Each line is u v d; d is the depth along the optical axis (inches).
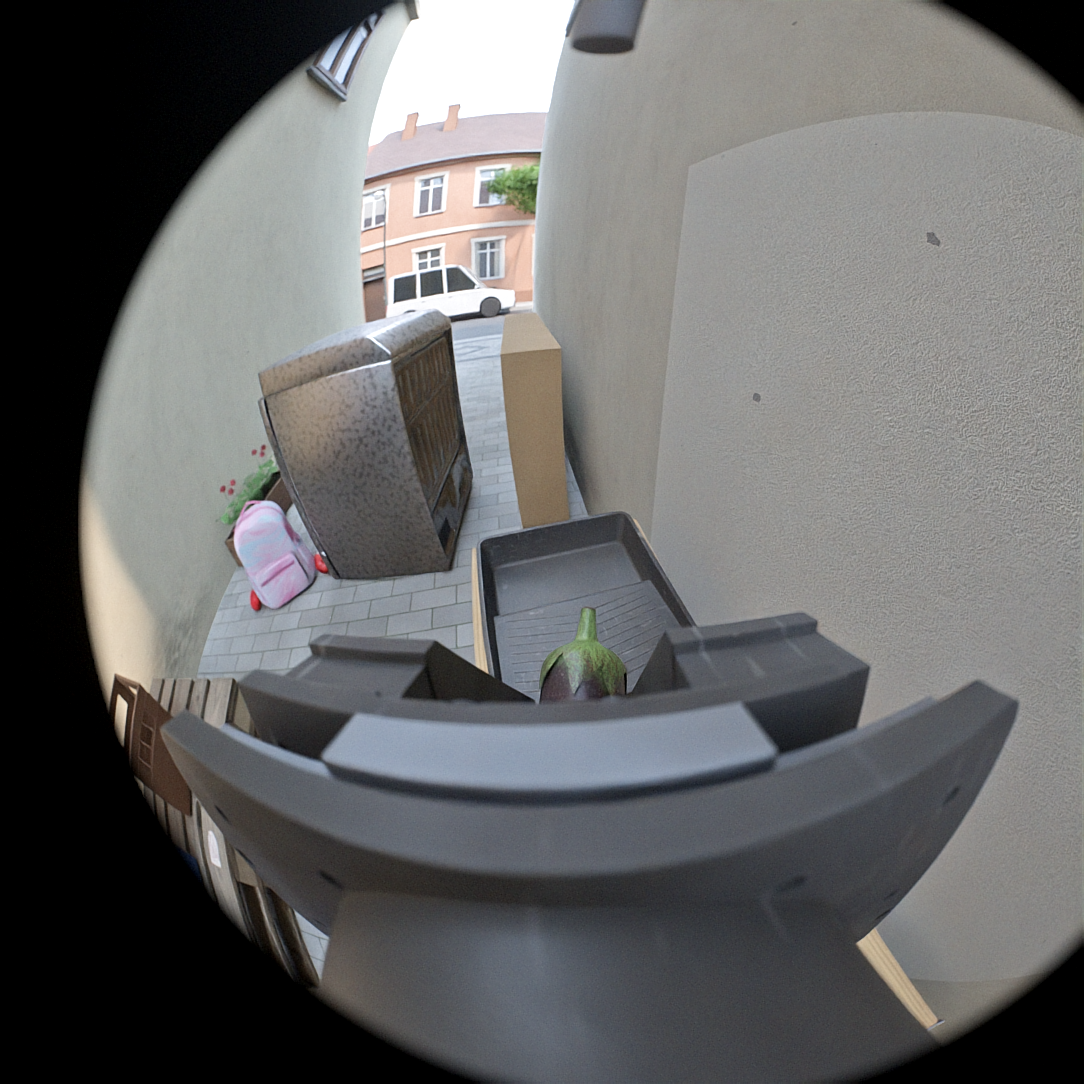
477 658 18.21
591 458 56.22
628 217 25.99
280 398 25.89
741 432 18.00
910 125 4.39
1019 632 6.47
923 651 9.77
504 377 45.07
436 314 47.21
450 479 55.95
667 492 28.78
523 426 50.76
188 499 24.35
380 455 36.70
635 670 17.06
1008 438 6.37
